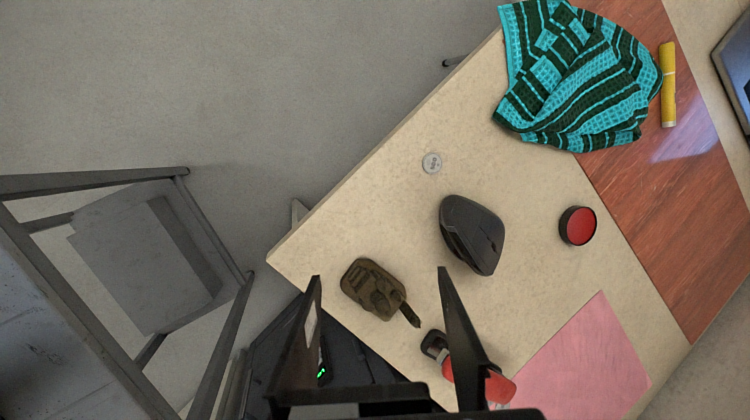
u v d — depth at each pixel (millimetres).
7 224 312
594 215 436
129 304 719
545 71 375
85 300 905
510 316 436
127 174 580
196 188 947
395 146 351
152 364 983
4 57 777
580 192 440
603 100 390
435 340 394
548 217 429
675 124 449
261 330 1068
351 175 343
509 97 376
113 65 844
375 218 356
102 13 821
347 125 1051
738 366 519
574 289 464
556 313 460
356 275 344
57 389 324
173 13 866
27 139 814
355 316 367
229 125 948
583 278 466
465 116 370
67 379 325
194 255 794
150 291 728
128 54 850
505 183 401
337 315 360
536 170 412
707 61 476
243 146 968
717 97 494
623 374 526
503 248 415
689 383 546
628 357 523
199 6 881
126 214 692
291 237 332
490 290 419
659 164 475
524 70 377
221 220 980
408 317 327
